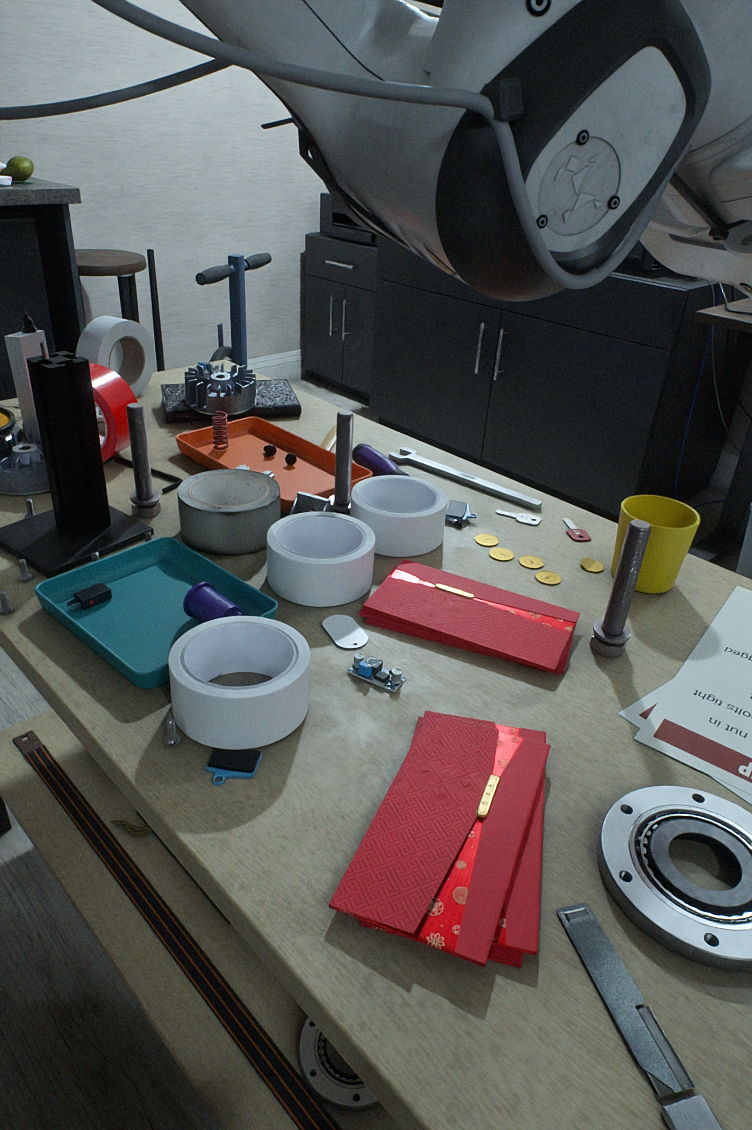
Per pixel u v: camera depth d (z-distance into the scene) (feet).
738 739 1.829
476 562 2.506
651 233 1.469
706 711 1.911
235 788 1.624
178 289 10.016
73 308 7.371
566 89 0.824
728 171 1.024
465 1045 1.198
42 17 7.760
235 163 9.849
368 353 10.670
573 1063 1.183
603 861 1.470
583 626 2.217
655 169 0.912
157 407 3.616
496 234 0.913
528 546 2.618
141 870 3.389
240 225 10.260
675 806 1.592
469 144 0.864
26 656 1.969
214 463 2.949
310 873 1.453
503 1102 1.131
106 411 2.850
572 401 7.884
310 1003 1.271
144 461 2.566
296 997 1.310
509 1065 1.176
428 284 8.778
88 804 3.684
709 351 7.550
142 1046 3.431
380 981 1.279
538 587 2.390
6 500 2.714
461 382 8.889
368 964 1.303
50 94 8.089
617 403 7.519
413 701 1.895
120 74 8.479
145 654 1.985
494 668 2.026
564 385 7.893
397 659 2.038
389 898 1.368
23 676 5.564
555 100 0.828
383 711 1.857
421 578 2.311
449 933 1.317
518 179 0.847
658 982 1.302
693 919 1.365
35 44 7.813
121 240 9.238
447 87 0.882
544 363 7.983
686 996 1.284
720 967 1.322
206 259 10.119
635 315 7.096
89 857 3.433
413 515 2.442
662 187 1.034
